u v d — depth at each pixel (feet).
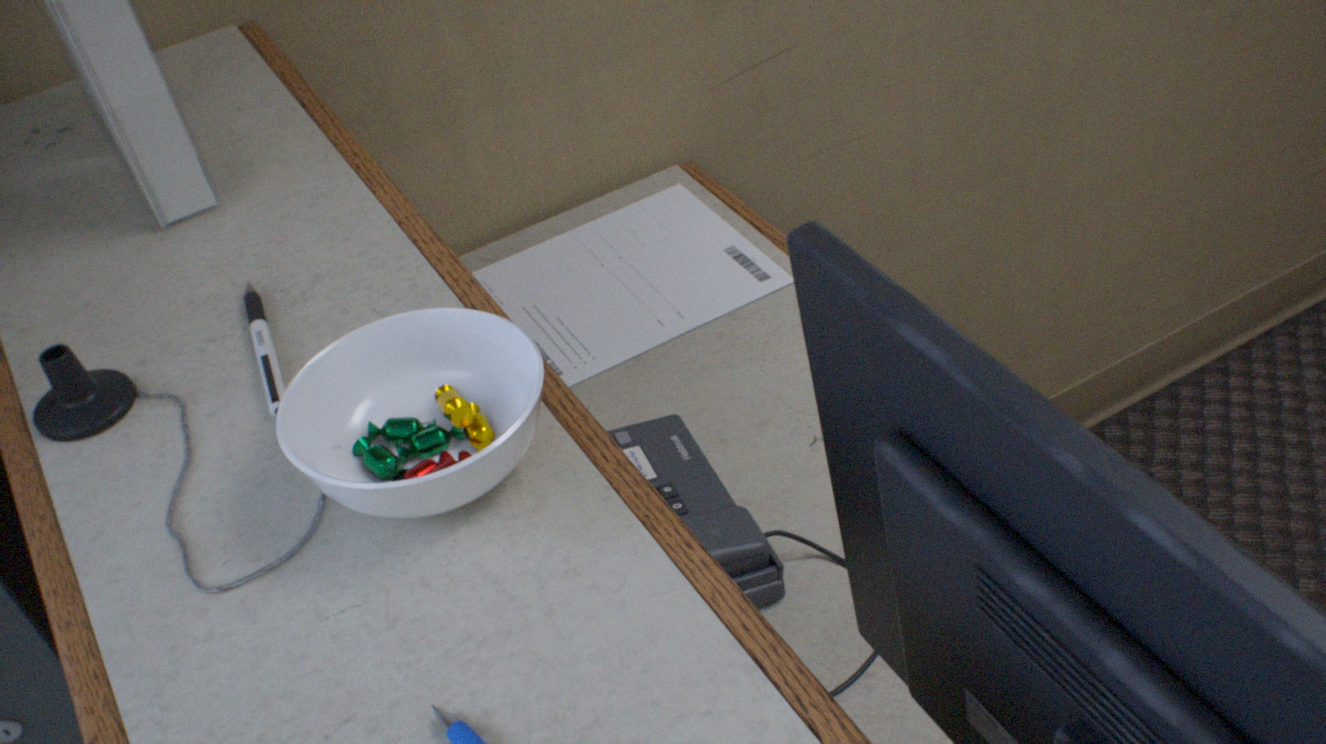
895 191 5.225
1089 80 5.435
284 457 2.232
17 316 2.641
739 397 3.640
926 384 1.734
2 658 3.037
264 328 2.457
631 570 1.953
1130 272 6.370
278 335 2.485
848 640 3.000
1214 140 6.109
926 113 5.068
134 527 2.154
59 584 2.081
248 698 1.869
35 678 3.116
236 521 2.134
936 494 1.785
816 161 4.919
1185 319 6.867
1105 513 1.491
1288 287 7.198
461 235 4.309
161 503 2.187
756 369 3.715
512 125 4.173
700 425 3.578
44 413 2.355
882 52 4.781
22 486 2.263
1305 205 6.831
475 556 2.012
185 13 3.479
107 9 2.502
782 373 3.689
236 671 1.908
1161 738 1.540
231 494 2.182
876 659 2.953
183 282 2.655
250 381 2.394
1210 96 5.906
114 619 2.012
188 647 1.952
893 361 1.789
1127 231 6.167
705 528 3.014
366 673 1.875
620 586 1.933
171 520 2.144
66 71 3.411
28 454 2.324
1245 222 6.634
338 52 3.750
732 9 4.346
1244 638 1.369
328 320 2.499
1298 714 1.353
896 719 2.834
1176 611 1.464
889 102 4.938
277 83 3.236
